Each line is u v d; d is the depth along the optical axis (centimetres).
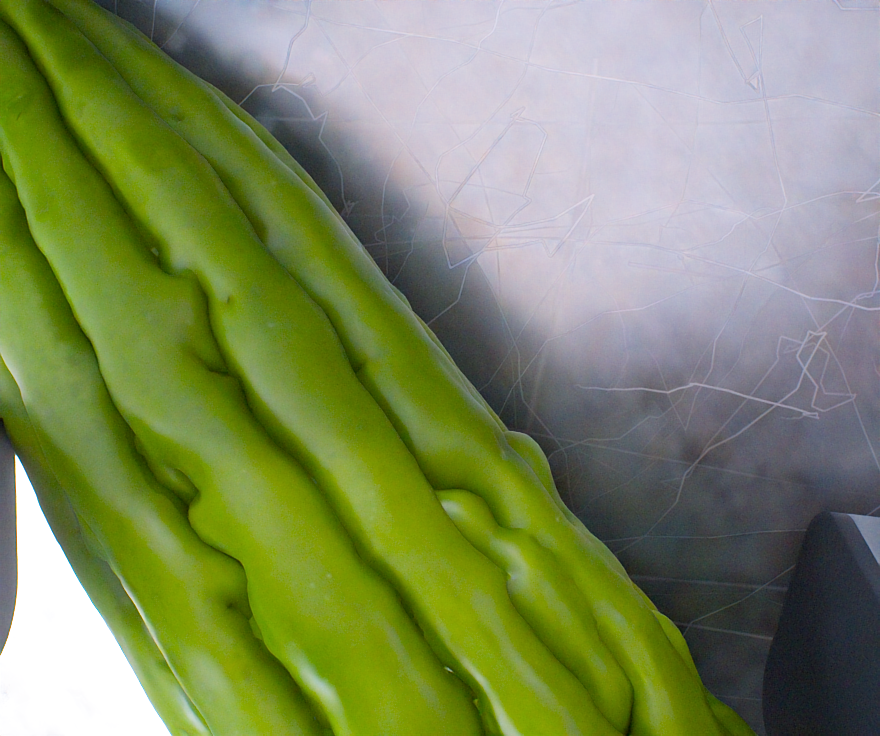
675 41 10.4
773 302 10.6
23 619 12.7
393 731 7.9
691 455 11.0
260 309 8.5
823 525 9.8
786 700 10.1
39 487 9.4
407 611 8.3
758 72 10.3
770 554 11.0
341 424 8.3
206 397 8.3
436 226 11.1
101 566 9.2
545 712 8.1
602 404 11.0
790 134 10.3
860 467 10.7
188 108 9.4
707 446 10.9
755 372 10.7
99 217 8.7
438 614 8.1
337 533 8.2
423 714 7.9
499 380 11.2
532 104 10.7
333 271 9.0
